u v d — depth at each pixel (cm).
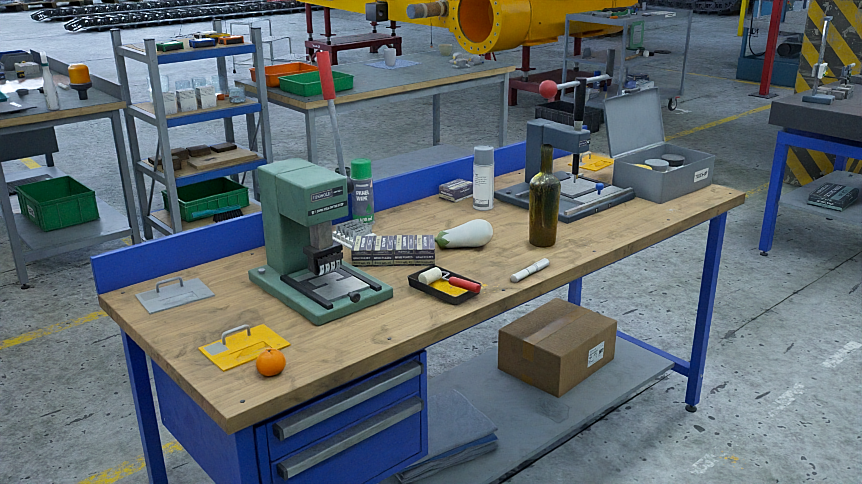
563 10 715.5
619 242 220.4
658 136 275.2
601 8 750.6
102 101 394.5
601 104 679.9
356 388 168.6
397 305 185.9
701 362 283.7
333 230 230.5
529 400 269.4
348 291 184.1
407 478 229.0
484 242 215.1
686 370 288.6
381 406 176.7
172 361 163.3
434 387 277.3
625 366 289.2
